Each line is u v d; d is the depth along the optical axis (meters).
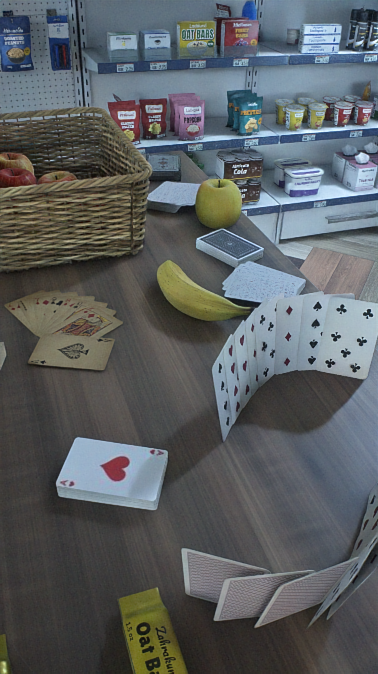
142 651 0.359
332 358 0.610
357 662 0.375
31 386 0.590
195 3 2.393
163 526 0.458
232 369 0.531
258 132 2.522
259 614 0.395
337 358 0.608
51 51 2.172
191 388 0.594
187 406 0.572
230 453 0.523
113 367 0.618
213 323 0.689
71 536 0.449
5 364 0.618
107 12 2.302
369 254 2.725
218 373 0.500
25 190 0.692
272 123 2.674
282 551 0.442
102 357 0.628
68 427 0.545
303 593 0.363
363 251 2.748
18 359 0.625
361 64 2.816
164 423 0.552
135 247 0.809
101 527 0.456
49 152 1.006
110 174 0.960
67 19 2.269
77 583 0.417
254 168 2.502
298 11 2.555
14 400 0.573
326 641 0.386
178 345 0.652
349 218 2.782
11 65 2.131
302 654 0.379
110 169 0.955
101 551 0.439
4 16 2.185
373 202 2.815
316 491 0.490
